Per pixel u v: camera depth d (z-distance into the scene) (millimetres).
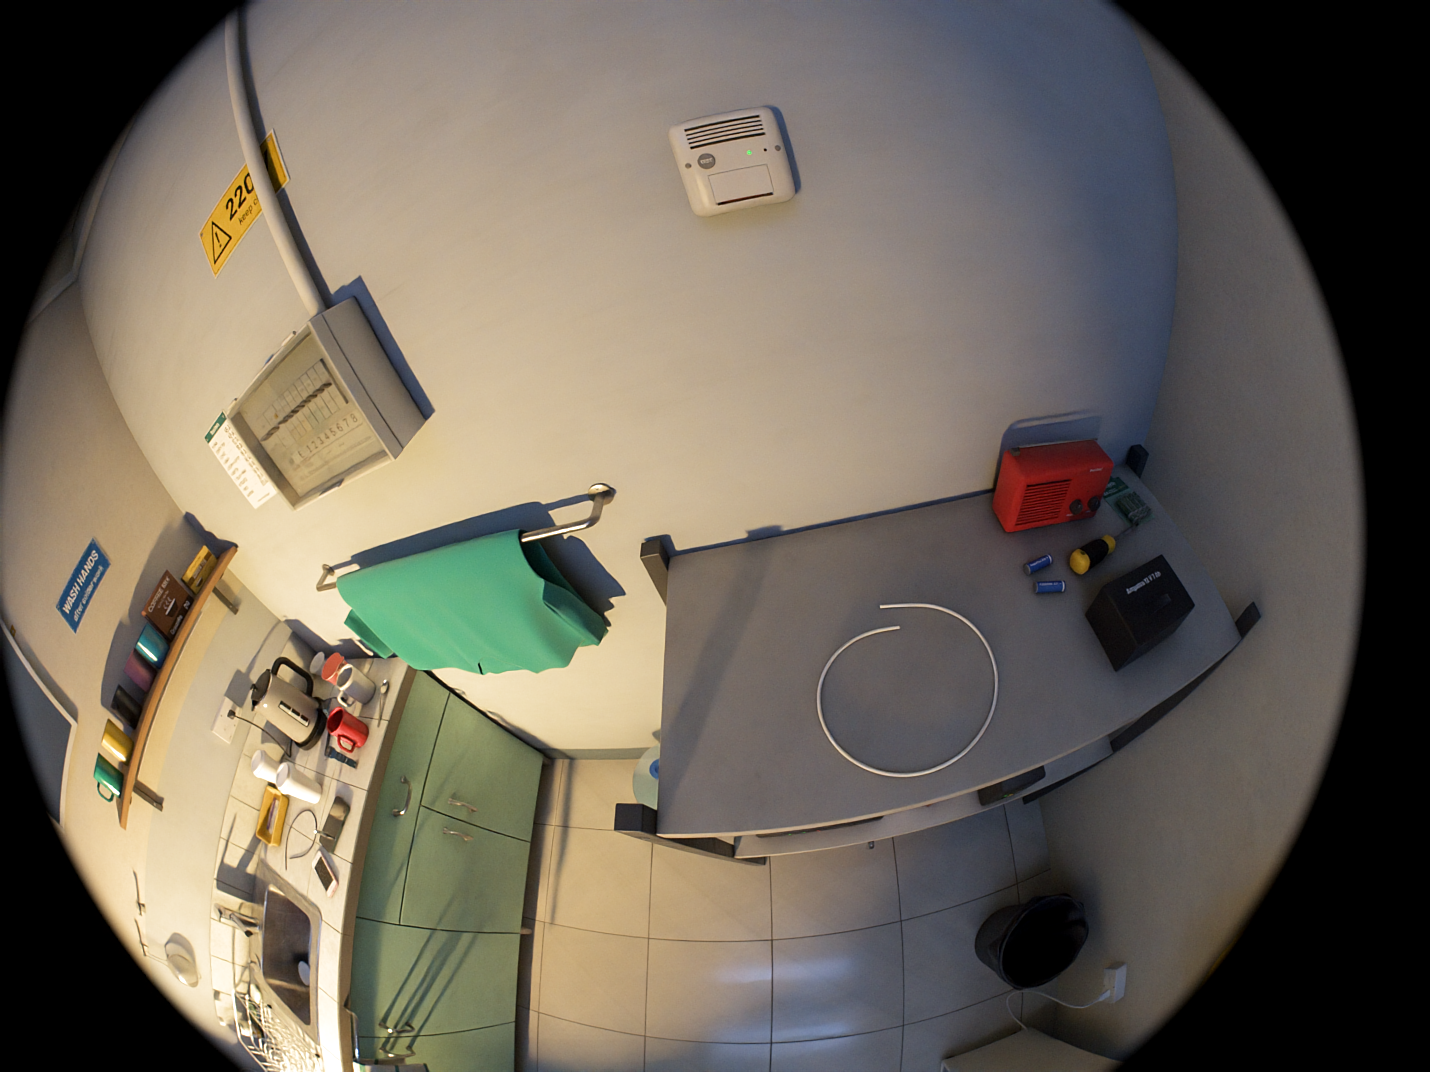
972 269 353
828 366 463
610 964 926
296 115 173
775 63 224
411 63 183
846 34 184
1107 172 191
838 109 254
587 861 1233
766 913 972
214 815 483
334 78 157
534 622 681
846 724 418
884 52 191
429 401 497
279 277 332
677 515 634
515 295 408
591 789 1442
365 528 667
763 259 381
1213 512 296
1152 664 286
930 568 517
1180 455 366
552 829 1348
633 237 368
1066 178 229
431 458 562
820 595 547
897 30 164
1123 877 358
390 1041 304
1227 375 202
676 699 503
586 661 950
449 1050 417
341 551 716
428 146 269
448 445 547
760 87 247
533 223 352
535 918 1084
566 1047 664
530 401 504
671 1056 623
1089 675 329
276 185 234
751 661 511
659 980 861
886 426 514
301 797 652
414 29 146
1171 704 357
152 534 522
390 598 670
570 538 672
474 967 720
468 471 580
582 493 608
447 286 392
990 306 380
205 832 421
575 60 223
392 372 451
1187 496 362
